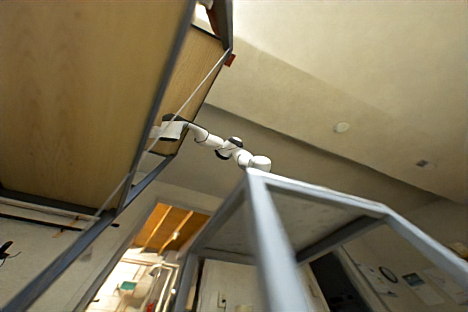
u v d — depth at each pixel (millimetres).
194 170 2264
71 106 323
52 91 307
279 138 1940
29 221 1271
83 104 321
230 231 427
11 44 263
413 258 2450
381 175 2270
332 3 1234
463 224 2223
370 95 1631
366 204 338
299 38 1364
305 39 1368
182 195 2316
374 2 1227
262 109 1469
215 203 2436
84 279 1132
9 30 253
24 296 292
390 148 1698
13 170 429
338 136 1622
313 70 1505
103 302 2600
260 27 1325
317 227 409
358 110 1462
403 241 2644
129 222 1641
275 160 2139
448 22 1290
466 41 1360
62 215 1432
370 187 2415
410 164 1820
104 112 330
